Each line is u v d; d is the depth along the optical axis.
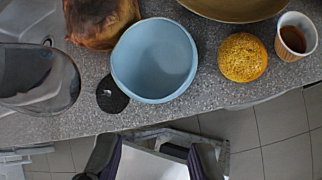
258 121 1.077
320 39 0.247
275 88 0.271
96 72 0.379
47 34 0.691
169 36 0.319
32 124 0.434
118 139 0.105
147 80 0.331
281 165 0.991
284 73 0.268
